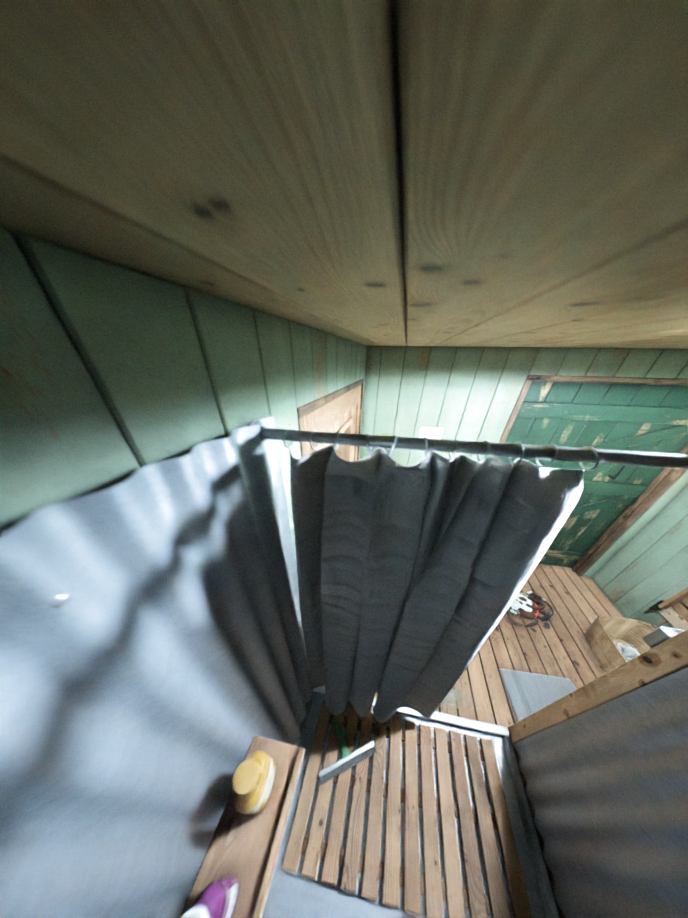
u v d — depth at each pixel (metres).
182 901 0.431
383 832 0.960
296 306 0.364
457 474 0.447
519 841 0.947
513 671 1.517
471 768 1.095
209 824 0.481
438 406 1.595
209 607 0.368
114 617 0.229
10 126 0.081
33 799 0.190
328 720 1.232
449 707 1.367
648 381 1.326
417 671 0.797
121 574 0.240
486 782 1.078
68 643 0.197
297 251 0.174
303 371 0.605
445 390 1.534
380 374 1.547
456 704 1.393
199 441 0.316
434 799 1.016
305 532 0.522
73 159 0.095
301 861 0.902
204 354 0.305
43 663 0.190
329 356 0.790
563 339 0.832
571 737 0.875
